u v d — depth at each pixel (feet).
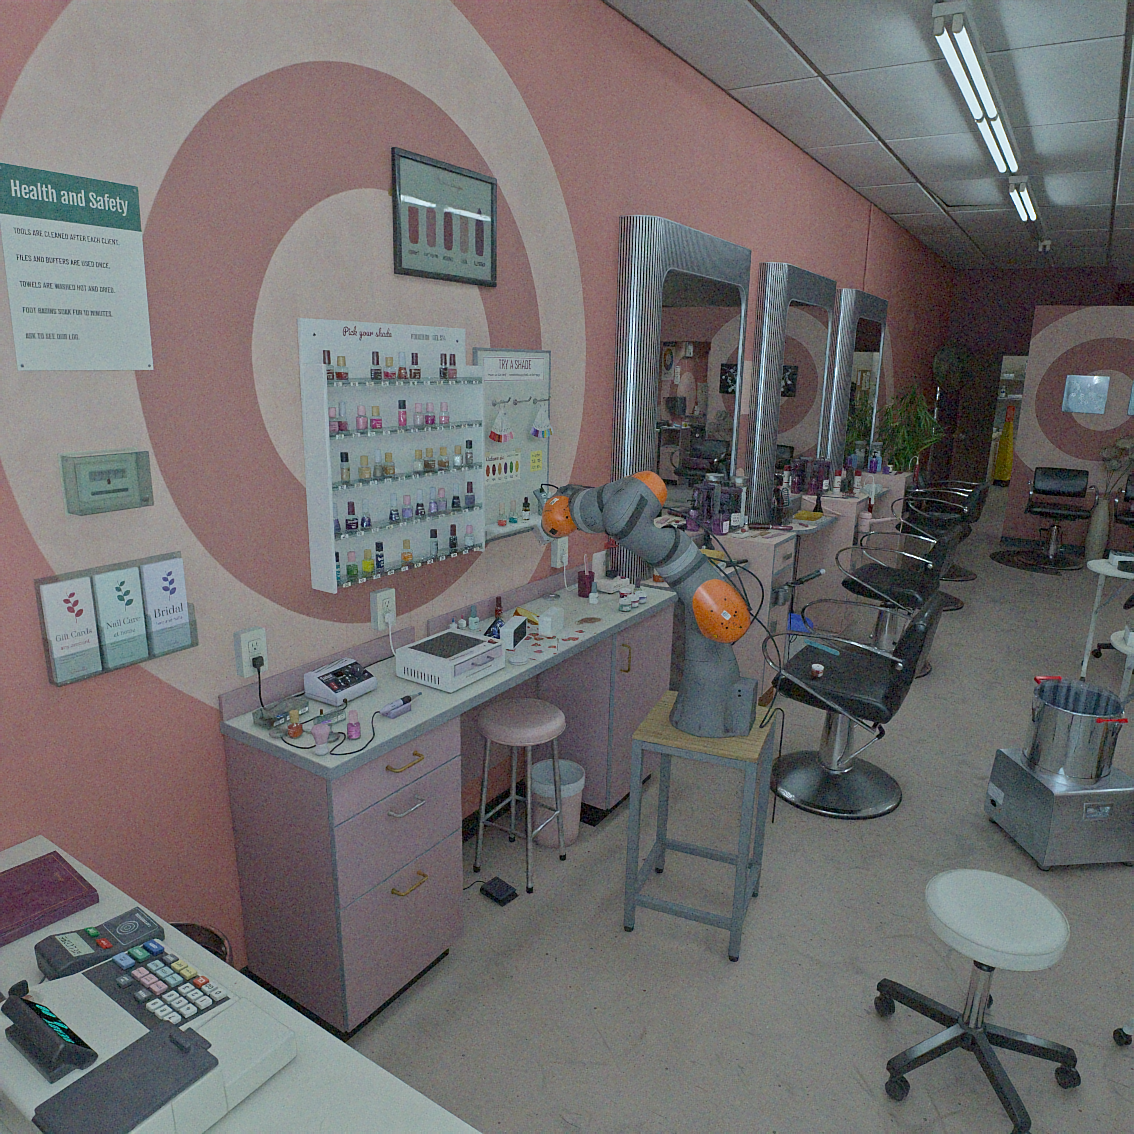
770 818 10.626
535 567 10.353
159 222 5.629
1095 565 15.269
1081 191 18.343
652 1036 7.080
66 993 3.837
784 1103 6.425
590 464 11.099
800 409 17.138
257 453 6.626
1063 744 9.409
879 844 10.073
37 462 5.207
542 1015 7.289
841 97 12.866
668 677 11.064
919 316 28.547
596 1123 6.224
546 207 9.373
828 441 20.325
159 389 5.834
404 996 7.463
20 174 4.836
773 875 9.419
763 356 15.443
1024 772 9.840
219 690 6.665
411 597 8.477
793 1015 7.340
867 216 20.928
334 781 6.060
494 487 9.304
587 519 7.771
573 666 10.010
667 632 10.801
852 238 20.056
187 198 5.771
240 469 6.515
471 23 7.875
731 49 10.985
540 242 9.383
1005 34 10.061
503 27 8.269
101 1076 3.301
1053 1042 6.611
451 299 8.280
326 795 6.098
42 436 5.208
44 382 5.165
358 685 7.182
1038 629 18.763
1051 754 9.527
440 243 7.981
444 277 8.057
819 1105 6.409
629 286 10.871
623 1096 6.470
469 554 9.182
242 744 6.592
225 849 6.951
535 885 9.146
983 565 24.942
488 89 8.235
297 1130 3.456
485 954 8.041
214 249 6.016
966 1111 6.350
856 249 20.501
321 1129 3.466
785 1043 7.024
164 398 5.877
